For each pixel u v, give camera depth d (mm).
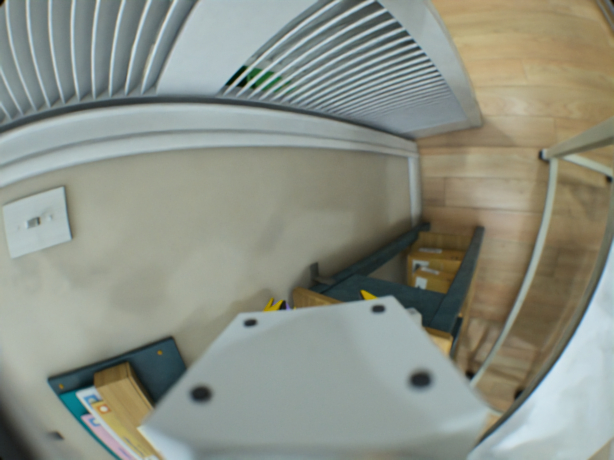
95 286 222
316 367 58
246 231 395
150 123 250
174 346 298
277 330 85
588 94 284
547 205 462
